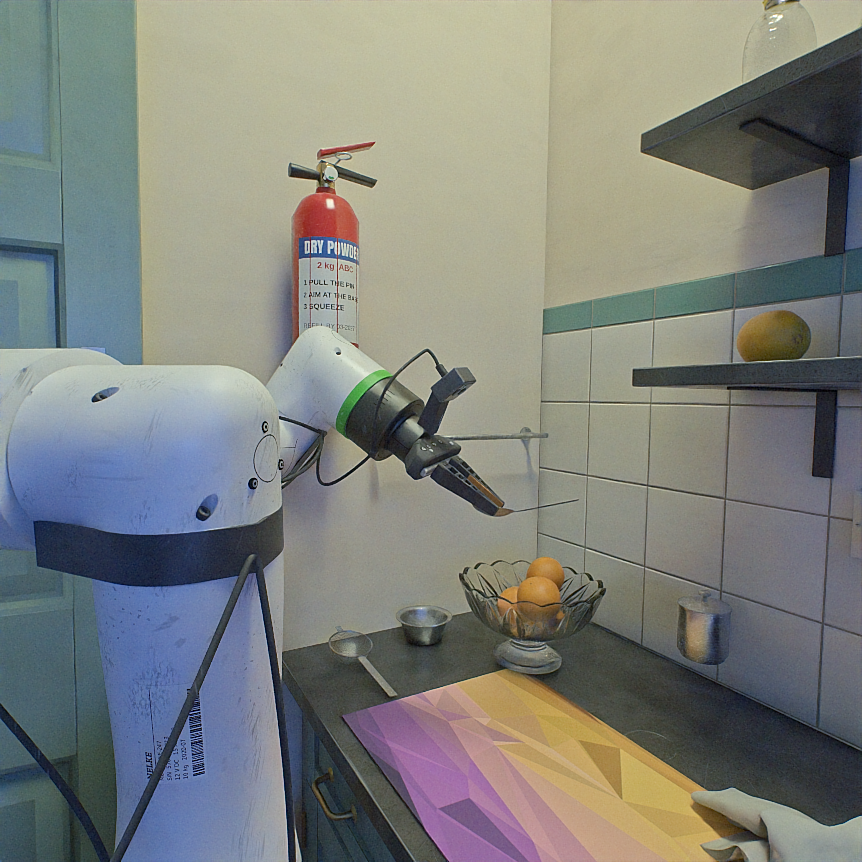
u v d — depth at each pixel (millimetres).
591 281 1143
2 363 312
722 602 858
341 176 938
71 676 736
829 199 759
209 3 890
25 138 686
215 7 894
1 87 670
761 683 856
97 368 320
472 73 1138
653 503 1019
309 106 978
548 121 1242
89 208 711
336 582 1058
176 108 875
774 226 830
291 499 1005
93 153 709
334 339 744
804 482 798
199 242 903
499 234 1195
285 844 351
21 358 315
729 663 900
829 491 772
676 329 971
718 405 909
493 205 1183
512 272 1218
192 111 887
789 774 695
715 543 917
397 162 1068
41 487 293
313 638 1042
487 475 1218
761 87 592
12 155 685
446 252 1133
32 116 688
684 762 715
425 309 1117
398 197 1073
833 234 755
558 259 1224
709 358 919
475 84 1143
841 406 757
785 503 821
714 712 832
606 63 1098
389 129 1055
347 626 1074
